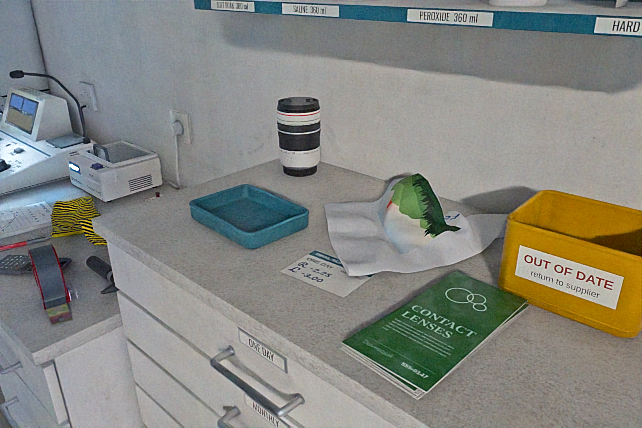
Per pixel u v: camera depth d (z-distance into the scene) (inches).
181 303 30.55
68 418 38.38
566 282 23.49
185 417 35.53
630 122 27.81
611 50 27.39
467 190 35.81
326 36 40.11
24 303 39.85
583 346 22.42
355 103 40.17
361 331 22.95
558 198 27.61
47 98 65.86
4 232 49.91
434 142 36.43
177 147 57.89
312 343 22.79
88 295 40.75
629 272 21.61
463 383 20.50
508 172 33.38
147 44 57.63
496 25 21.57
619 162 28.77
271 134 48.01
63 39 71.65
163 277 31.14
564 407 19.32
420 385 19.85
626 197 29.07
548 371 21.05
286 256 29.75
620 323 22.51
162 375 36.05
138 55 59.62
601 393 19.94
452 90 34.29
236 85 49.30
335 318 24.41
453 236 29.53
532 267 24.35
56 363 36.03
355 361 21.71
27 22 75.09
